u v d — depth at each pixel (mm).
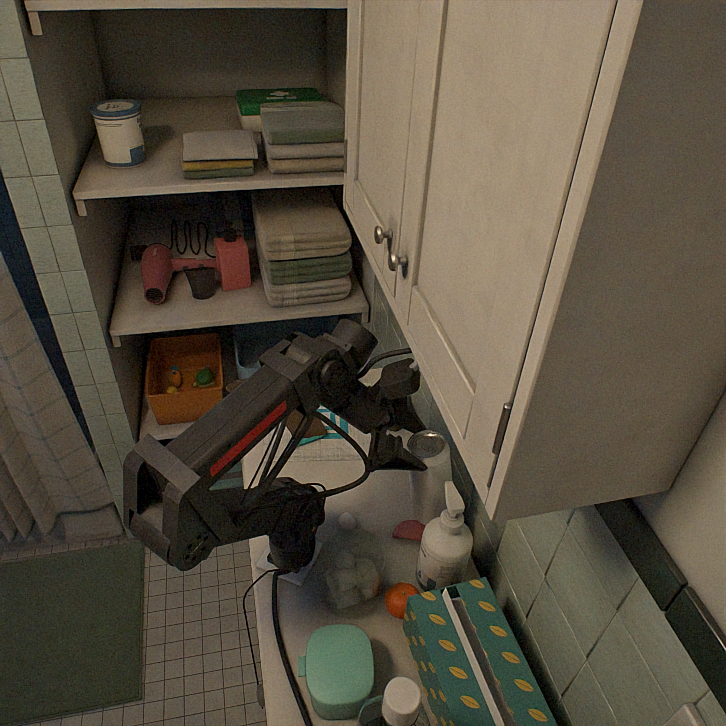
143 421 1737
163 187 1262
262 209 1547
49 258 1268
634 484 490
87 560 1824
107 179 1282
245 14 1720
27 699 1494
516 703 690
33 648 1599
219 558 1861
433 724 746
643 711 569
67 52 1320
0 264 1291
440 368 562
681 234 333
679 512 503
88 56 1546
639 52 261
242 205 1876
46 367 1462
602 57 280
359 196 821
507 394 423
